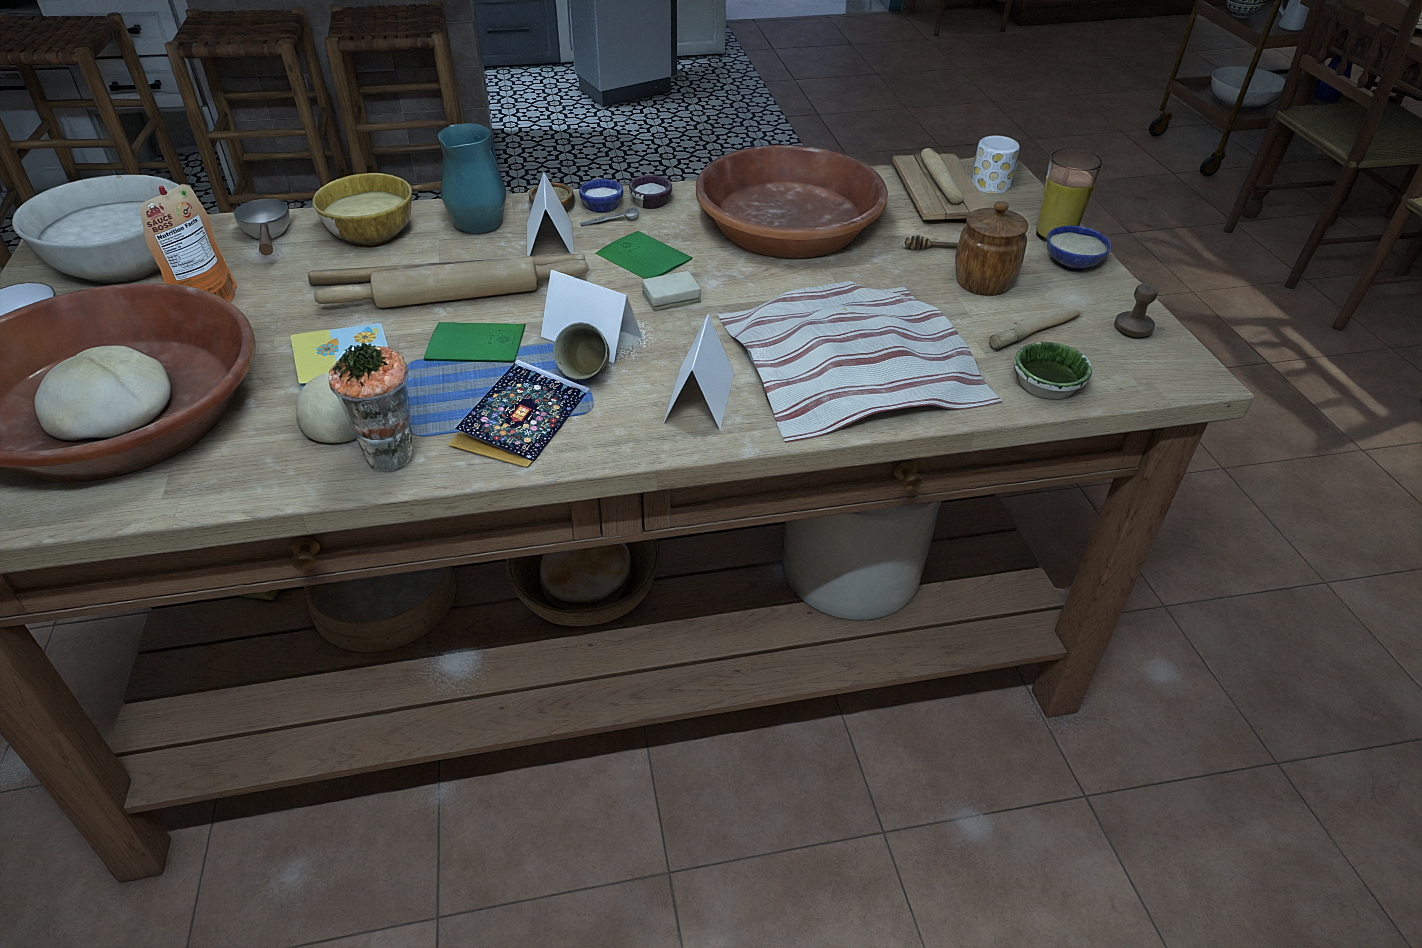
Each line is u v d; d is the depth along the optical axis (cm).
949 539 216.1
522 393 143.9
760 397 147.0
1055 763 197.2
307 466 134.1
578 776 193.3
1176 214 370.0
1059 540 243.2
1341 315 311.0
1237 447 270.6
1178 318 317.7
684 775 193.8
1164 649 218.9
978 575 208.2
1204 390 149.9
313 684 184.5
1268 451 269.6
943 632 195.8
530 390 144.7
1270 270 340.5
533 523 144.2
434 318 161.2
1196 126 429.3
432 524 140.6
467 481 132.3
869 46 498.9
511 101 440.3
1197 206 374.8
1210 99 399.6
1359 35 314.0
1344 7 314.2
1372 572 237.2
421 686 184.4
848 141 414.9
